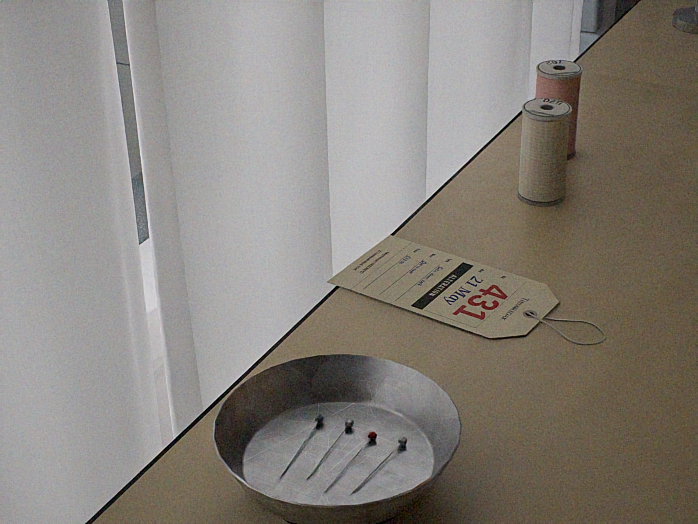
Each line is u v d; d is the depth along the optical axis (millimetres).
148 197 665
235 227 726
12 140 563
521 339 609
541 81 759
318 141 721
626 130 817
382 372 543
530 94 1101
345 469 508
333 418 537
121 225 649
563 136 709
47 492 669
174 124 681
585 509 503
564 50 1091
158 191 651
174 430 744
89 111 583
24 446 653
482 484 517
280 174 712
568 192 742
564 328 616
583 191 743
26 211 583
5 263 595
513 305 633
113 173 621
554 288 649
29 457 657
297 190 722
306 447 521
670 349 599
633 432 545
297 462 512
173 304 685
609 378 580
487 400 567
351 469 508
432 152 990
